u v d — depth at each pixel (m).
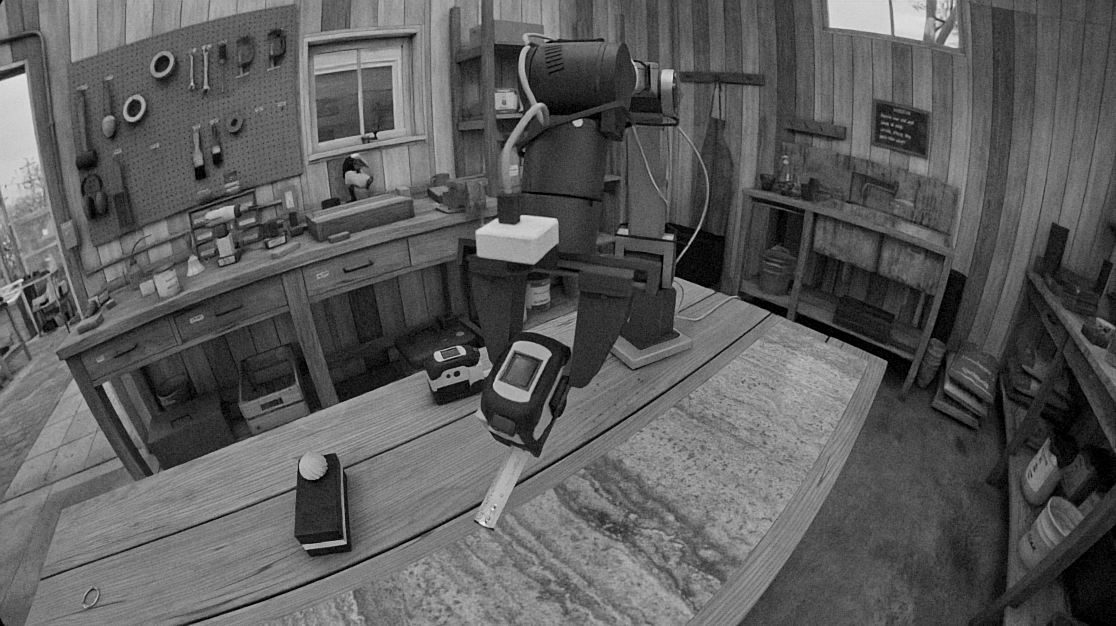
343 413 0.552
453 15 1.654
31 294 2.166
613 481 0.451
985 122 1.203
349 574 0.320
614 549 0.366
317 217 1.315
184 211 1.218
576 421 0.550
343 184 1.717
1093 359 0.449
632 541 0.374
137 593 0.198
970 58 1.114
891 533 1.016
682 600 0.305
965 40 1.086
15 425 1.014
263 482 0.410
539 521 0.401
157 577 0.229
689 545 0.362
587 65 0.240
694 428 0.524
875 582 0.863
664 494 0.428
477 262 0.303
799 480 0.418
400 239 1.399
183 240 1.253
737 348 0.701
